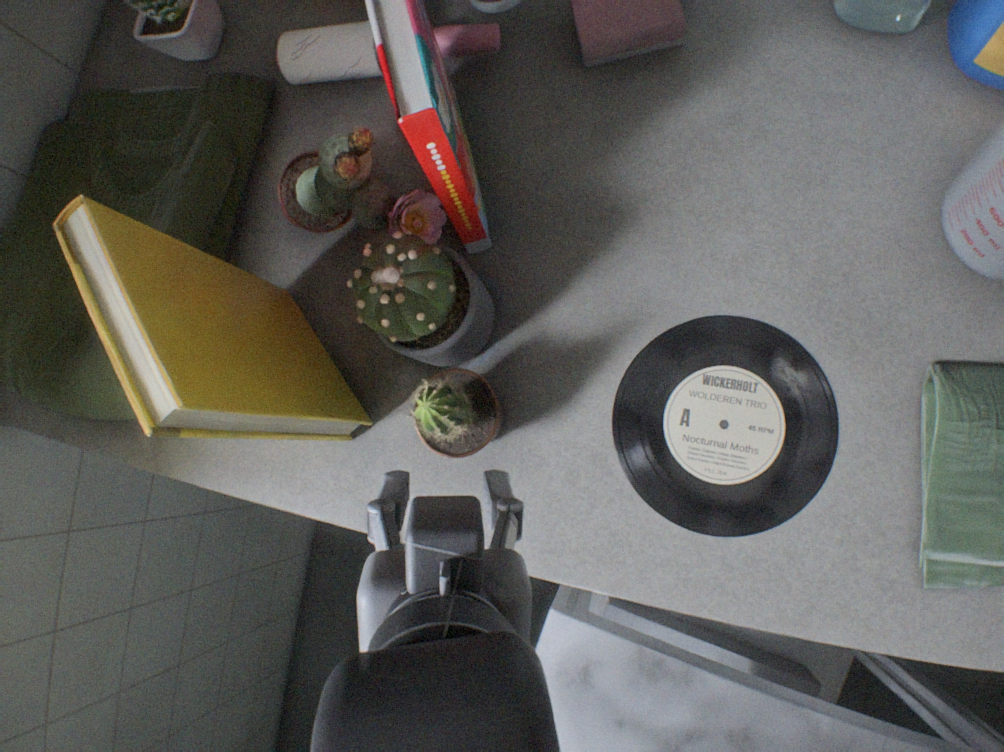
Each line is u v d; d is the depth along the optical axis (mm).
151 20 574
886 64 447
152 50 641
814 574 421
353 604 1442
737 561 435
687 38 491
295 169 488
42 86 623
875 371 427
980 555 383
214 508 1088
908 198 433
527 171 511
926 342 419
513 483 483
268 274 562
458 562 165
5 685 682
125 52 652
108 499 836
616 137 496
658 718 561
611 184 492
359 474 516
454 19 547
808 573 422
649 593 448
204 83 572
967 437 391
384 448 513
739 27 481
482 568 167
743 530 436
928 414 407
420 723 114
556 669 590
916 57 442
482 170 521
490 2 521
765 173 463
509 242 508
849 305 436
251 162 564
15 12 562
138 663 934
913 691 769
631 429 464
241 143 557
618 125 497
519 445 485
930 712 699
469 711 115
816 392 434
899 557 407
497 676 121
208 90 564
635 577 452
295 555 1415
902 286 428
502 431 490
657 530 452
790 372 440
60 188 577
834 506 423
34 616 725
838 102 454
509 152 517
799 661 1061
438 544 163
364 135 382
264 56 597
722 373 452
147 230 376
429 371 511
